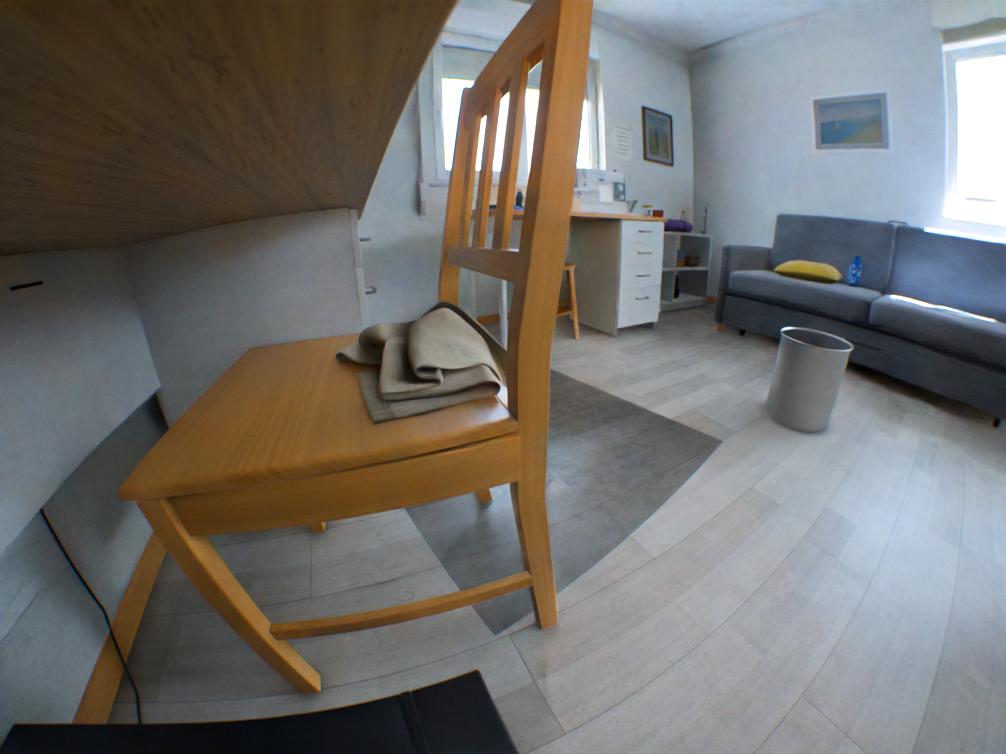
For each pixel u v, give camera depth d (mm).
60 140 83
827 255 1656
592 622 478
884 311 1038
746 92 2049
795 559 497
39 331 266
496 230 362
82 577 279
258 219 636
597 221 1986
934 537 378
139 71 72
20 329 229
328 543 657
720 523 644
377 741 116
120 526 426
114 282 472
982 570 247
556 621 478
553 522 721
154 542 514
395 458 272
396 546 663
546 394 314
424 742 119
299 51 104
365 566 606
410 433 287
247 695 310
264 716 286
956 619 211
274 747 99
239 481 225
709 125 2498
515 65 307
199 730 92
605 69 2171
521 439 320
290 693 334
